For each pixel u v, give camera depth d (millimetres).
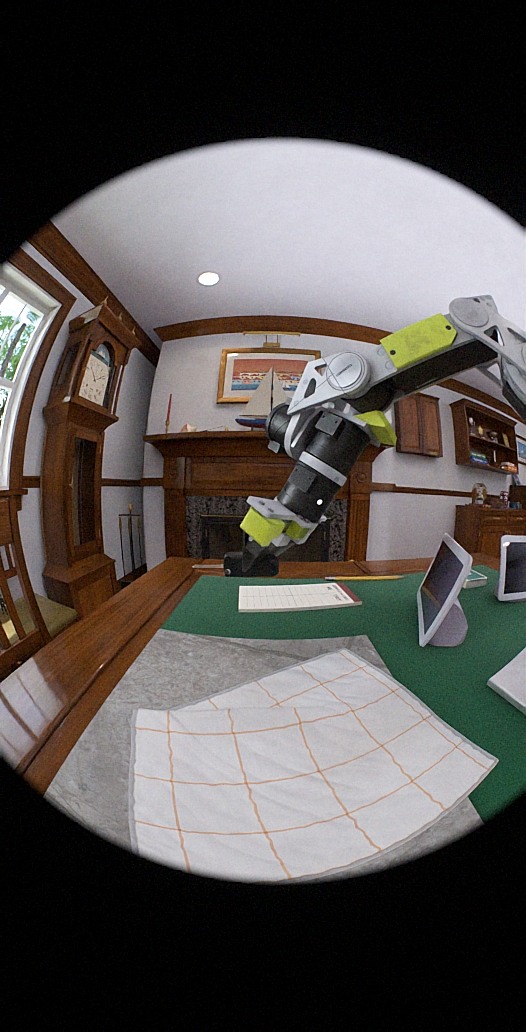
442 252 487
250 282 1182
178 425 1778
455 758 58
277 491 1825
